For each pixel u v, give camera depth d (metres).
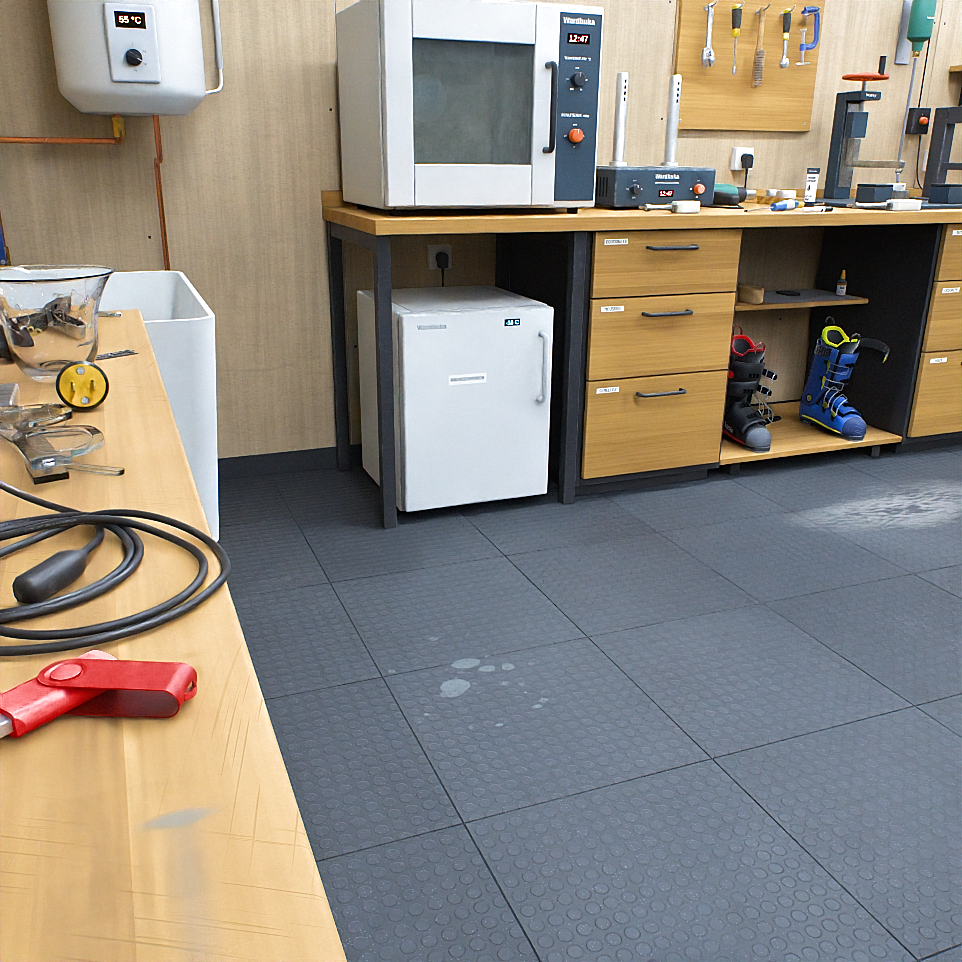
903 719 1.884
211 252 2.952
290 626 2.224
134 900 0.225
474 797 1.641
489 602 2.354
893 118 3.753
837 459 3.496
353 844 1.527
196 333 1.237
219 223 2.934
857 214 3.041
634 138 3.364
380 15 2.394
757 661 2.093
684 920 1.383
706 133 3.464
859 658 2.111
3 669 0.324
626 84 3.005
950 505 3.046
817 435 3.511
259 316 3.071
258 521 2.851
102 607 0.369
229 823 0.251
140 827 0.250
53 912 0.221
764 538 2.767
